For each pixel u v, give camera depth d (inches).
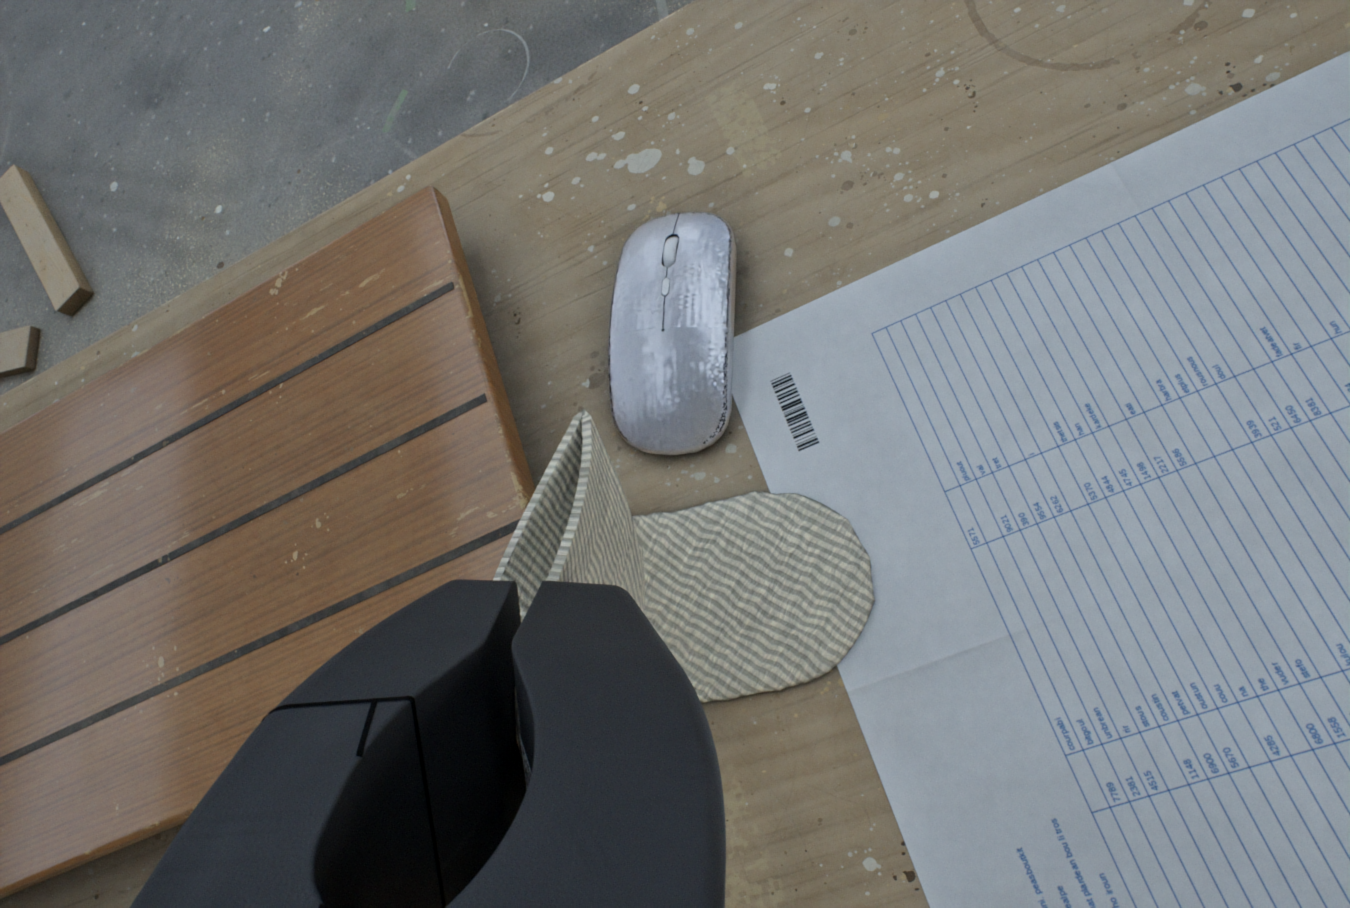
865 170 14.54
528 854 3.69
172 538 15.95
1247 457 11.65
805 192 14.83
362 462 14.84
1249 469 11.61
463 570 13.68
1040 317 13.00
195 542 15.72
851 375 13.80
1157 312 12.46
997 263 13.41
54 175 70.27
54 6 75.74
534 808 3.90
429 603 5.72
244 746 4.26
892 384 13.54
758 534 13.51
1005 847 11.56
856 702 12.63
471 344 14.64
